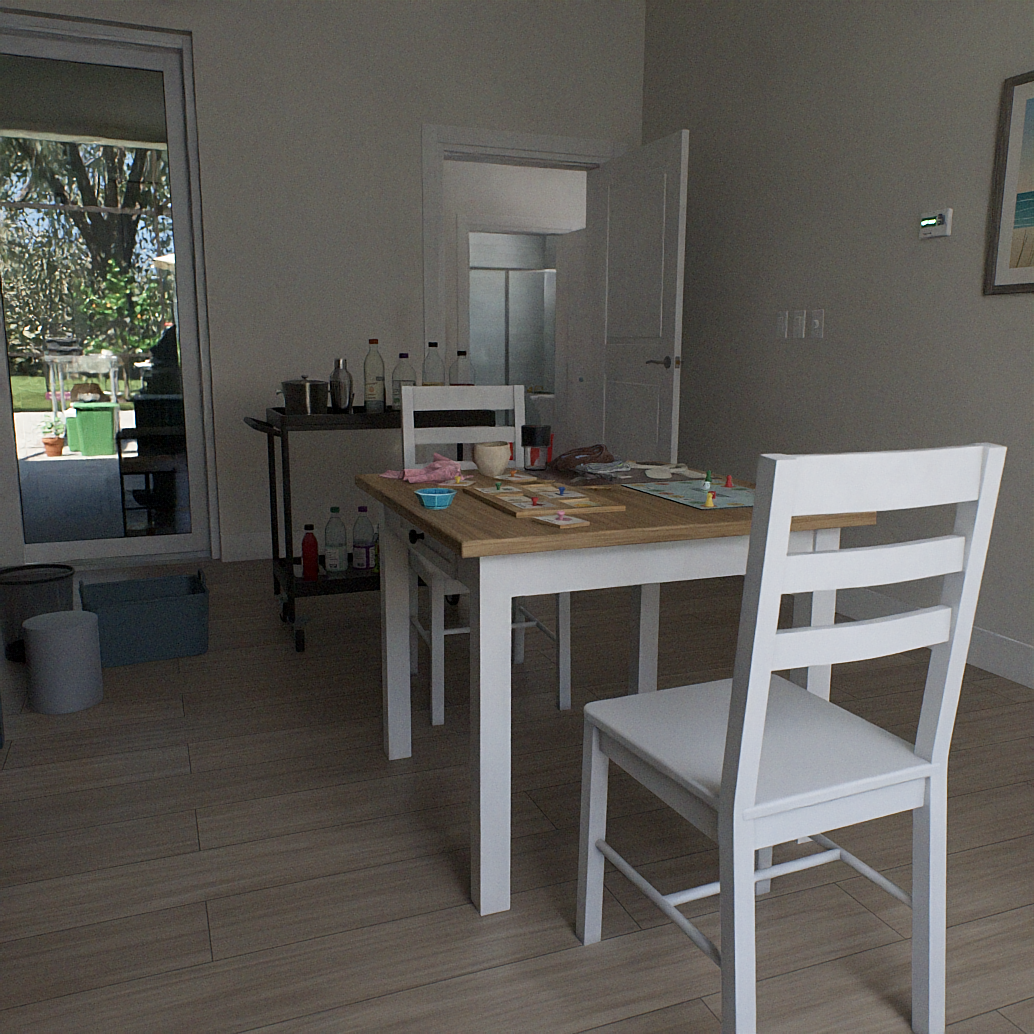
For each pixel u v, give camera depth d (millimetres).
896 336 3539
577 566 1791
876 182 3588
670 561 1867
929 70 3325
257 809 2243
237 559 4759
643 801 2294
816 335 3946
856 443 3772
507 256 12155
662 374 4588
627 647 3451
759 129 4229
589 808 1694
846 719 1632
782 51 4052
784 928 1803
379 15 4588
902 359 3518
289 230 4600
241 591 4186
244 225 4521
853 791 1399
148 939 1759
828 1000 1608
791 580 1250
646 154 4621
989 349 3158
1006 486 3128
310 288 4682
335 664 3249
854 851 2078
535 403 11087
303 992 1618
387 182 4734
